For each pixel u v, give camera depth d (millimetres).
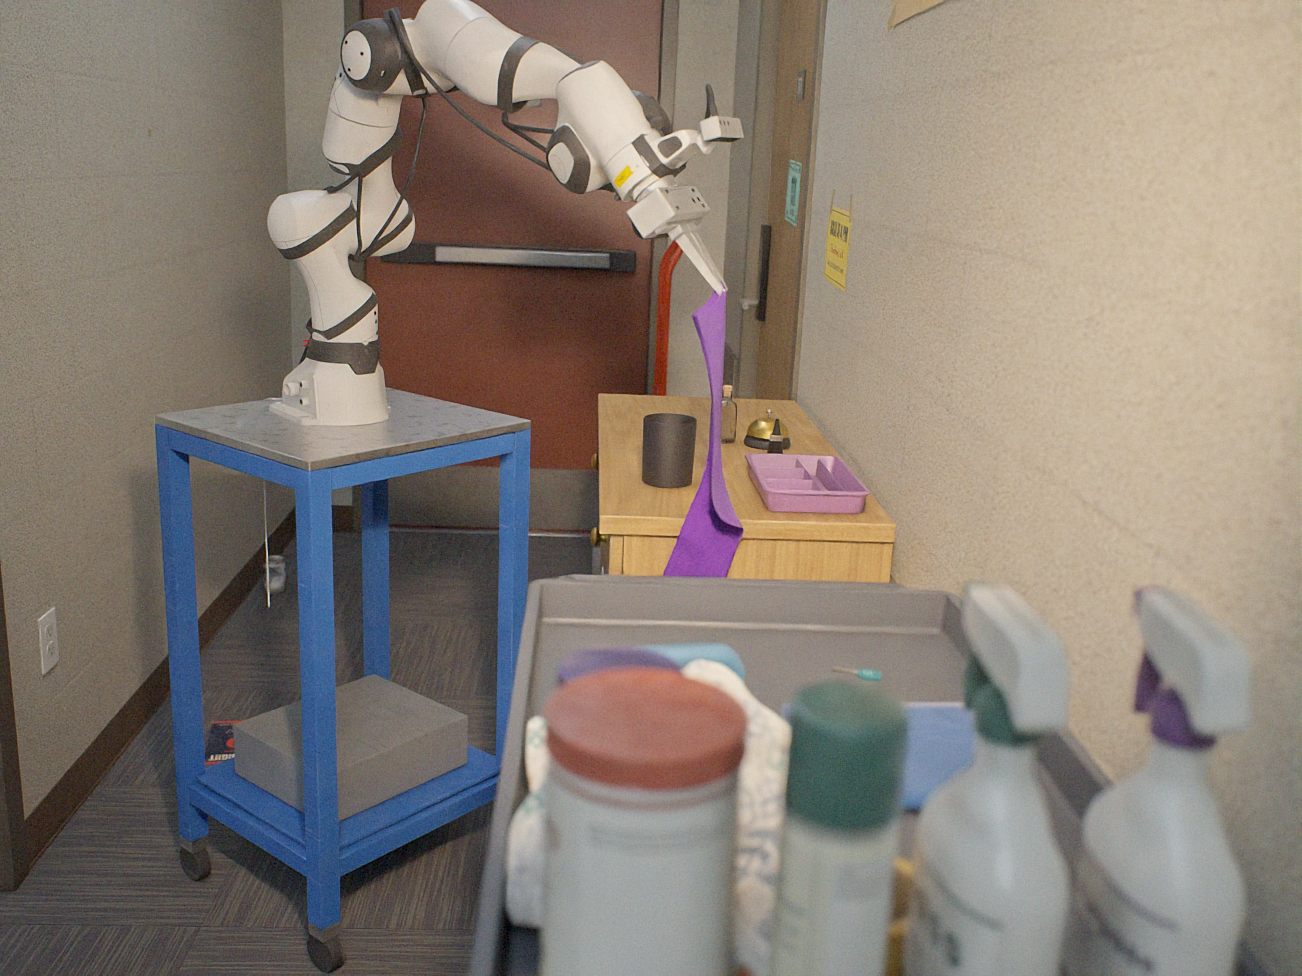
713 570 1736
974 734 1067
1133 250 1048
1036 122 1291
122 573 2790
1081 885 664
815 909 588
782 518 1741
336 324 2061
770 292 3436
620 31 4136
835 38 2401
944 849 621
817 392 2469
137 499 2867
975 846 603
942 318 1611
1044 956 590
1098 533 1101
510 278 4329
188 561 2179
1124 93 1076
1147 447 1010
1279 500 816
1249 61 872
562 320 4375
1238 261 878
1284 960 793
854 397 2126
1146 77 1034
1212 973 596
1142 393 1023
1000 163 1401
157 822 2529
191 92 3157
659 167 1568
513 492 2215
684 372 4403
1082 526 1137
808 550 1753
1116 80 1094
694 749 578
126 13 2707
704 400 2579
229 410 2175
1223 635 595
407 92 1869
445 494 4518
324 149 1981
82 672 2583
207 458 2035
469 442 2105
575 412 4463
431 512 4533
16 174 2216
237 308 3629
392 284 4316
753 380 3669
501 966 751
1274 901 807
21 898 2258
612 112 1573
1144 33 1041
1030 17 1318
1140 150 1041
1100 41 1132
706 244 4290
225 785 2254
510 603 2271
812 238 2584
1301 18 810
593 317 4377
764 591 1316
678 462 1863
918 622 1333
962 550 1494
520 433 2196
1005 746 604
